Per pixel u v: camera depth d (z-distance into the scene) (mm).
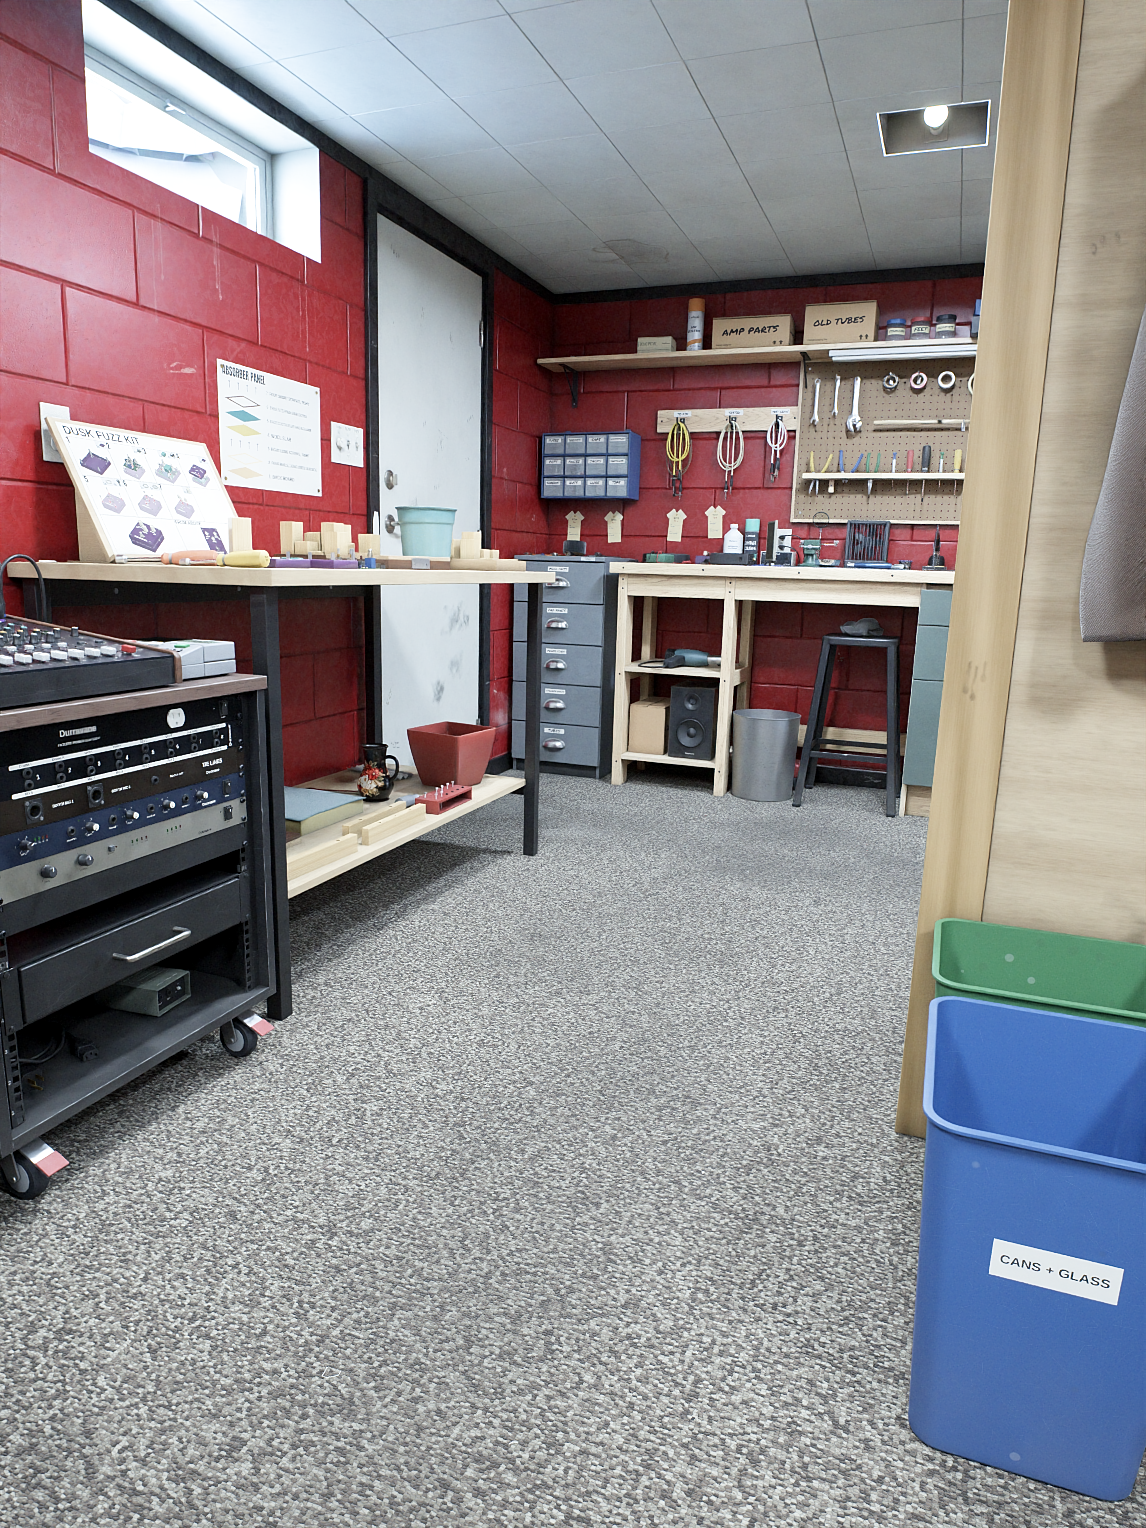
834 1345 1112
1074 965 1378
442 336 3350
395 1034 1827
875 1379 1064
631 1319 1144
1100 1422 902
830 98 2361
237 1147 1459
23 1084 1357
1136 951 1346
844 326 3612
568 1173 1421
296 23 2088
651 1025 1893
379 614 3132
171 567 1737
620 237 3425
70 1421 980
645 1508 909
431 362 3301
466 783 2794
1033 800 1389
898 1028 1906
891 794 3568
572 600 3956
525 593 4025
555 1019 1907
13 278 1841
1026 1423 930
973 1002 1152
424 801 2501
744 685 4067
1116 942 1354
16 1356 1058
